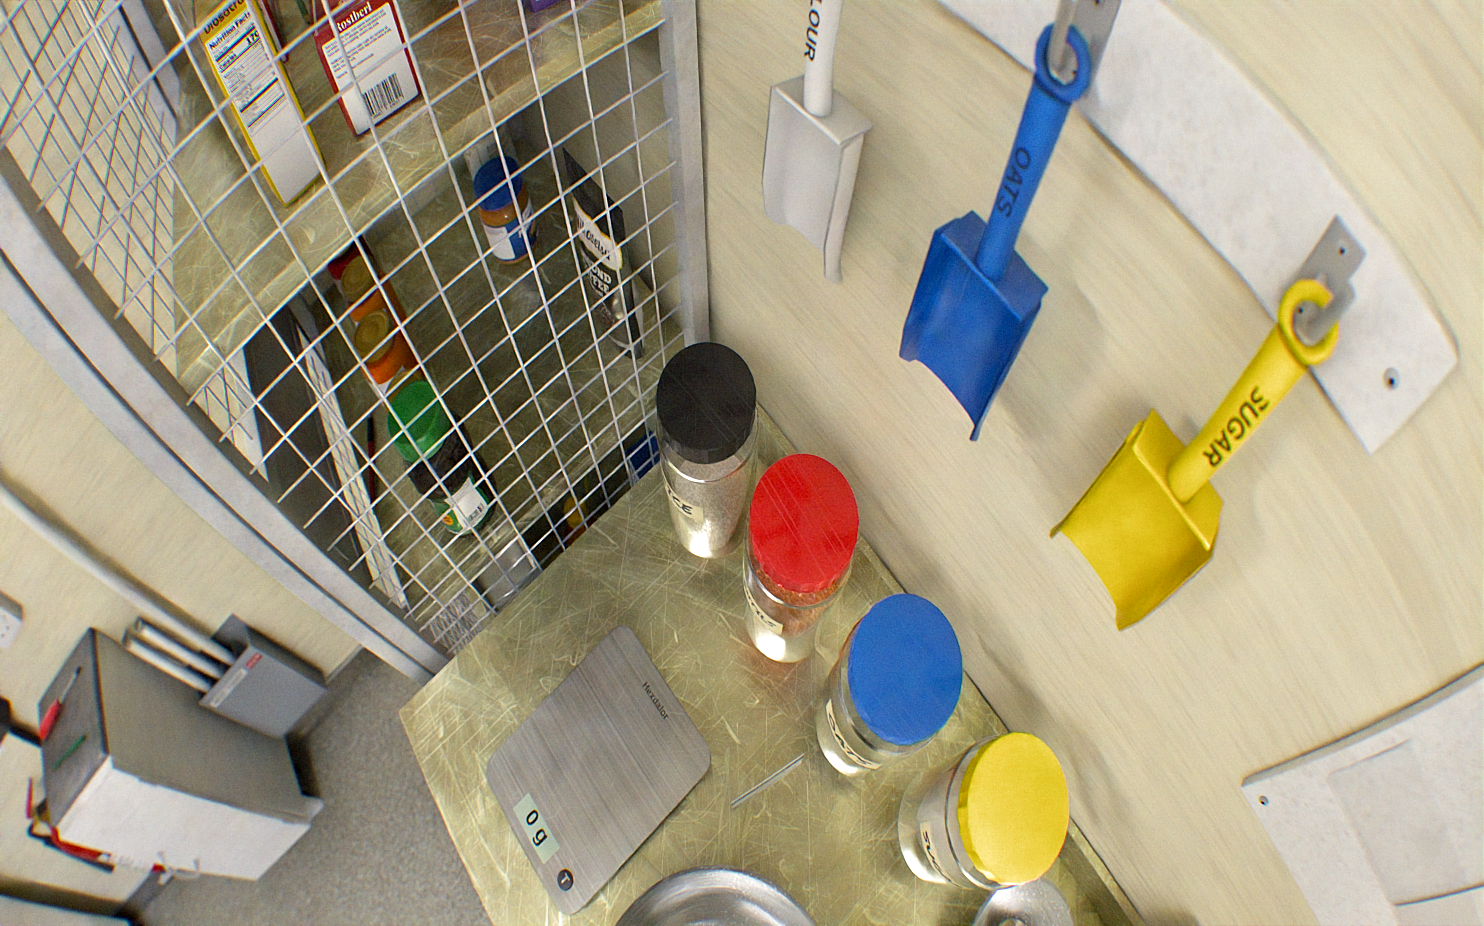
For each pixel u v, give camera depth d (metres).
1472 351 0.099
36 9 0.313
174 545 0.880
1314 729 0.229
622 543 0.728
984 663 0.556
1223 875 0.340
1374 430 0.146
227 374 0.827
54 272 0.189
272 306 0.337
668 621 0.689
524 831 0.583
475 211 0.913
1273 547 0.229
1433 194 0.099
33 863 0.769
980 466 0.434
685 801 0.611
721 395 0.563
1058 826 0.401
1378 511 0.163
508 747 0.618
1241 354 0.213
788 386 0.646
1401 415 0.131
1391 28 0.092
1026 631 0.471
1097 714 0.427
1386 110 0.107
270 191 0.367
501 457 0.733
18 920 0.653
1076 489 0.354
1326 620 0.206
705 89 0.499
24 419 0.520
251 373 0.543
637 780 0.604
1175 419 0.263
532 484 0.670
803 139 0.376
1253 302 0.197
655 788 0.601
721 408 0.558
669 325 0.802
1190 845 0.370
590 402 0.759
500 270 0.857
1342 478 0.179
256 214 0.358
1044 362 0.334
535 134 0.970
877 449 0.552
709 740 0.636
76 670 0.723
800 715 0.643
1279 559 0.227
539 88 0.398
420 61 0.414
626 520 0.740
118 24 0.402
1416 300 0.112
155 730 0.854
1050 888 0.501
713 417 0.555
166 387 0.288
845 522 0.511
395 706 1.526
